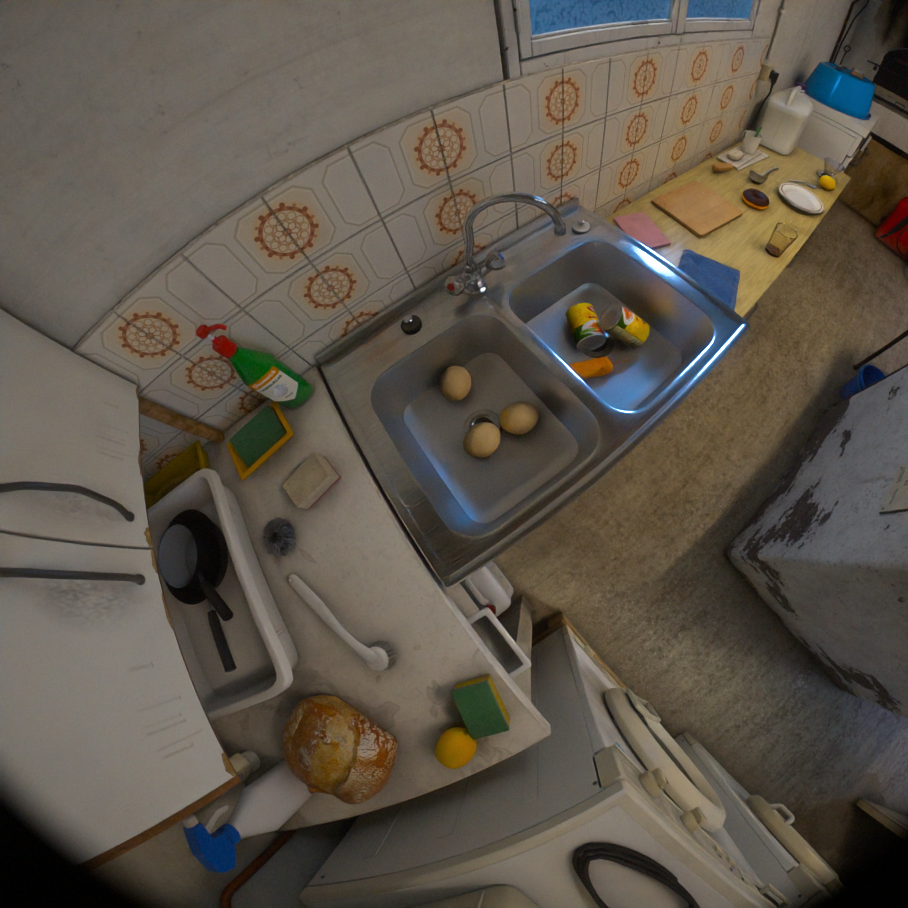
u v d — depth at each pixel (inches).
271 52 11.25
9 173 6.46
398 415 30.18
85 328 13.52
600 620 39.13
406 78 16.14
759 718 25.03
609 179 34.08
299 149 15.92
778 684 27.08
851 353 50.26
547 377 25.81
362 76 14.75
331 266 22.69
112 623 7.37
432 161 21.20
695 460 48.27
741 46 27.30
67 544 7.70
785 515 33.75
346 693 15.03
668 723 28.61
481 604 34.69
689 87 28.92
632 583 41.03
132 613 8.53
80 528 8.75
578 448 26.82
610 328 28.60
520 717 13.44
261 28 10.12
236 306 19.88
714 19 22.63
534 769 12.30
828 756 16.82
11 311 9.51
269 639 14.66
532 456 27.68
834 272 60.54
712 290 30.10
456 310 28.88
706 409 52.02
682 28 21.76
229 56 10.26
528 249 31.30
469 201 25.81
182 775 4.65
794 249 31.37
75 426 11.29
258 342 23.03
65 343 12.94
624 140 30.37
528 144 24.55
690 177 40.21
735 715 26.52
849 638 19.38
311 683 15.42
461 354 31.47
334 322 26.60
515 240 31.84
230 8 8.64
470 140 21.51
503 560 46.03
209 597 15.81
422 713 14.12
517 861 5.99
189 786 4.44
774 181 38.18
